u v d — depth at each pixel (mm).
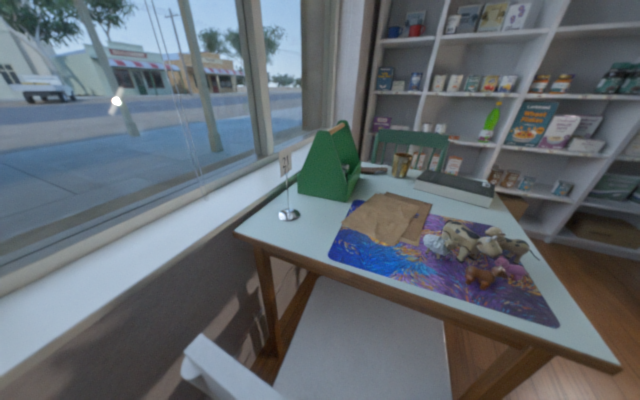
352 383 498
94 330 350
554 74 1431
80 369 344
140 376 445
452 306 371
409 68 1752
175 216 568
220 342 676
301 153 1114
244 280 725
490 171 1640
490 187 724
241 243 664
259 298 851
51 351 292
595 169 1367
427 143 1135
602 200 1470
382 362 537
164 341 481
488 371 474
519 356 395
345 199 691
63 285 370
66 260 414
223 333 680
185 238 487
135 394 443
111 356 384
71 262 421
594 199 1479
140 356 435
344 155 868
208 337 617
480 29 1442
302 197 729
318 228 570
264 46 787
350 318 638
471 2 1443
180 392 561
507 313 359
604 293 1240
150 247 459
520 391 834
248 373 175
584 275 1358
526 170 1730
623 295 1229
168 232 506
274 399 161
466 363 917
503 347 975
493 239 408
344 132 824
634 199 1419
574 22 1301
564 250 1567
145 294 417
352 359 542
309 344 572
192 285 520
